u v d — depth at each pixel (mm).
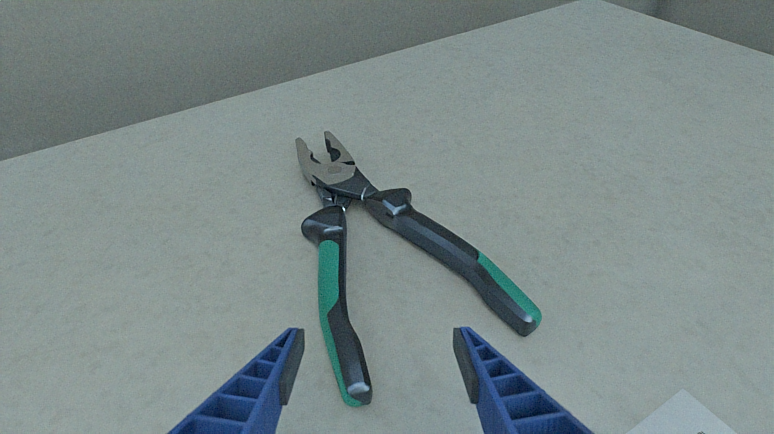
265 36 542
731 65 454
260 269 278
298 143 343
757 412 208
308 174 321
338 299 237
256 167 353
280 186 336
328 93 436
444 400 216
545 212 308
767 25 710
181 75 521
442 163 350
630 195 318
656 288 259
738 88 421
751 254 276
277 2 528
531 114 398
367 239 294
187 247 293
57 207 325
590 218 302
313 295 263
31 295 268
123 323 252
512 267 274
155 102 523
